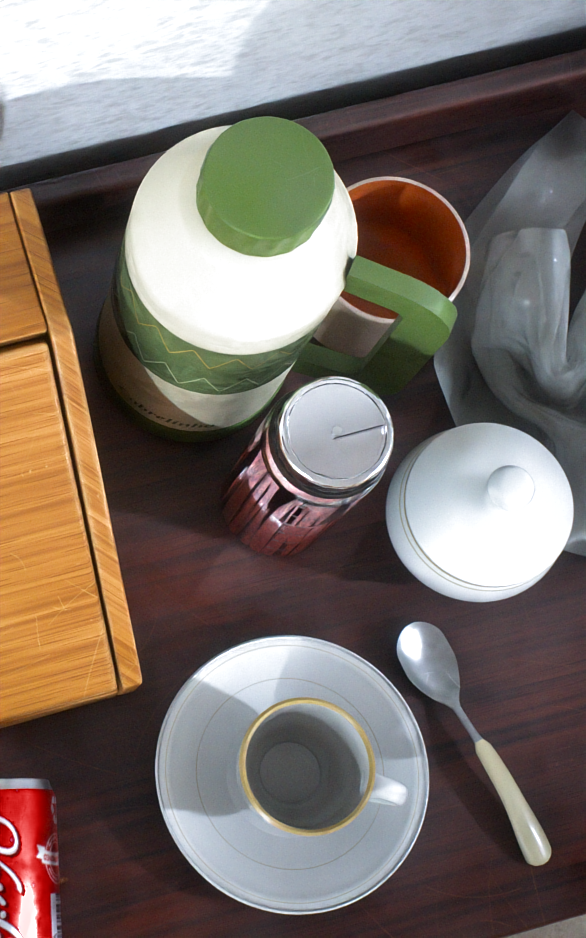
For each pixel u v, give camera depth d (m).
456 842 1.064
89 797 1.058
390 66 1.128
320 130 1.107
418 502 1.037
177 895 1.048
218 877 1.034
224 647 1.082
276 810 1.042
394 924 1.051
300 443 0.936
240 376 0.975
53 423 0.969
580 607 1.099
